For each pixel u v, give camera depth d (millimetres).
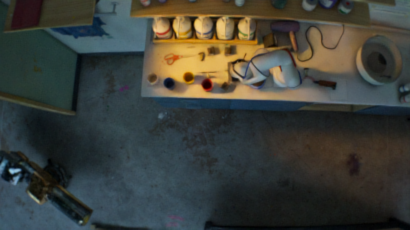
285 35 1957
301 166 2740
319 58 1928
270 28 1948
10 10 1536
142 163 2822
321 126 2767
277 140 2777
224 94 1937
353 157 2718
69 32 2041
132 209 2781
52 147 2887
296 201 2708
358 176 2696
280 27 1891
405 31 1870
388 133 2719
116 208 2790
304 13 1515
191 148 2812
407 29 1856
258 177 2752
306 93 1910
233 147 2792
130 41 2549
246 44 1957
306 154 2748
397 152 2693
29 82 2077
